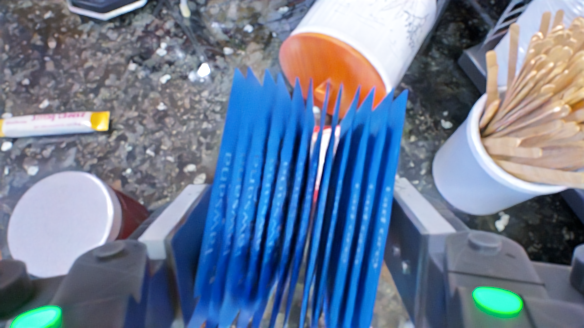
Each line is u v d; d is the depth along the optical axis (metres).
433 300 0.065
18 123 0.392
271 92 0.090
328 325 0.092
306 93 0.391
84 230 0.274
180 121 0.409
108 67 0.439
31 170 0.394
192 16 0.462
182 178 0.385
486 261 0.054
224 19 0.459
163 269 0.067
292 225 0.088
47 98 0.426
